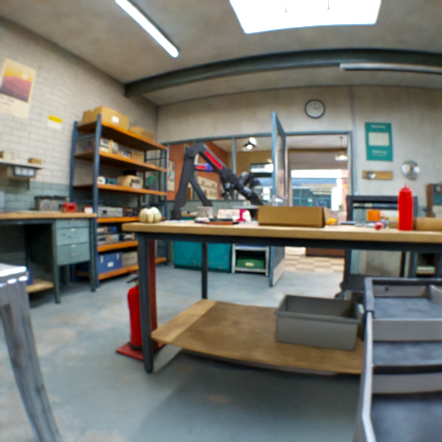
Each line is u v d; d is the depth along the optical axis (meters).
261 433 0.852
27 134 2.282
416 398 0.132
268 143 7.204
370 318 0.226
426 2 1.459
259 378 1.245
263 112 3.941
